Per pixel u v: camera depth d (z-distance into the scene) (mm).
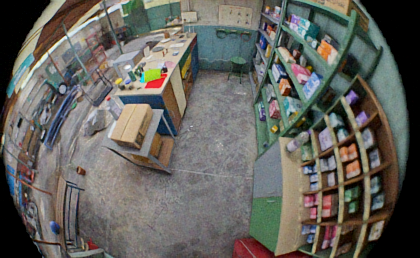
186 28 1791
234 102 2130
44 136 1406
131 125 900
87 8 1108
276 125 1355
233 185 1487
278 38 972
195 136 1828
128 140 837
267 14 1179
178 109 1693
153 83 1100
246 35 1774
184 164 1637
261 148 1606
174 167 1618
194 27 1767
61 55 2115
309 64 908
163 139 1628
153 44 2074
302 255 419
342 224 233
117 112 1064
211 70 2614
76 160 1628
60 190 908
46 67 1428
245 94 2226
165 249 1077
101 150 1741
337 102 448
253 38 1795
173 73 1283
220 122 1937
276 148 976
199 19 1614
